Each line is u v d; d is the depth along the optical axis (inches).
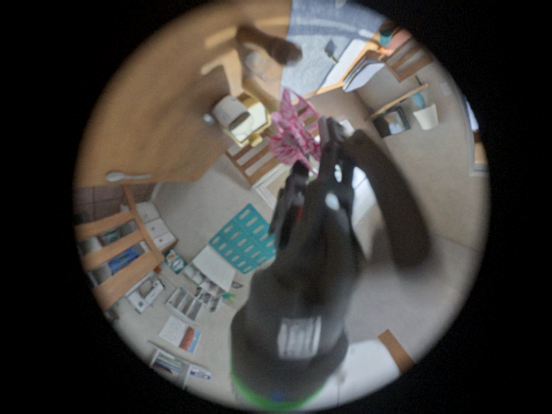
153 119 3.19
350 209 2.15
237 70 4.95
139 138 3.02
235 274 39.86
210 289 27.27
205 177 32.08
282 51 2.34
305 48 4.49
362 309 28.12
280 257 3.10
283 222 2.97
